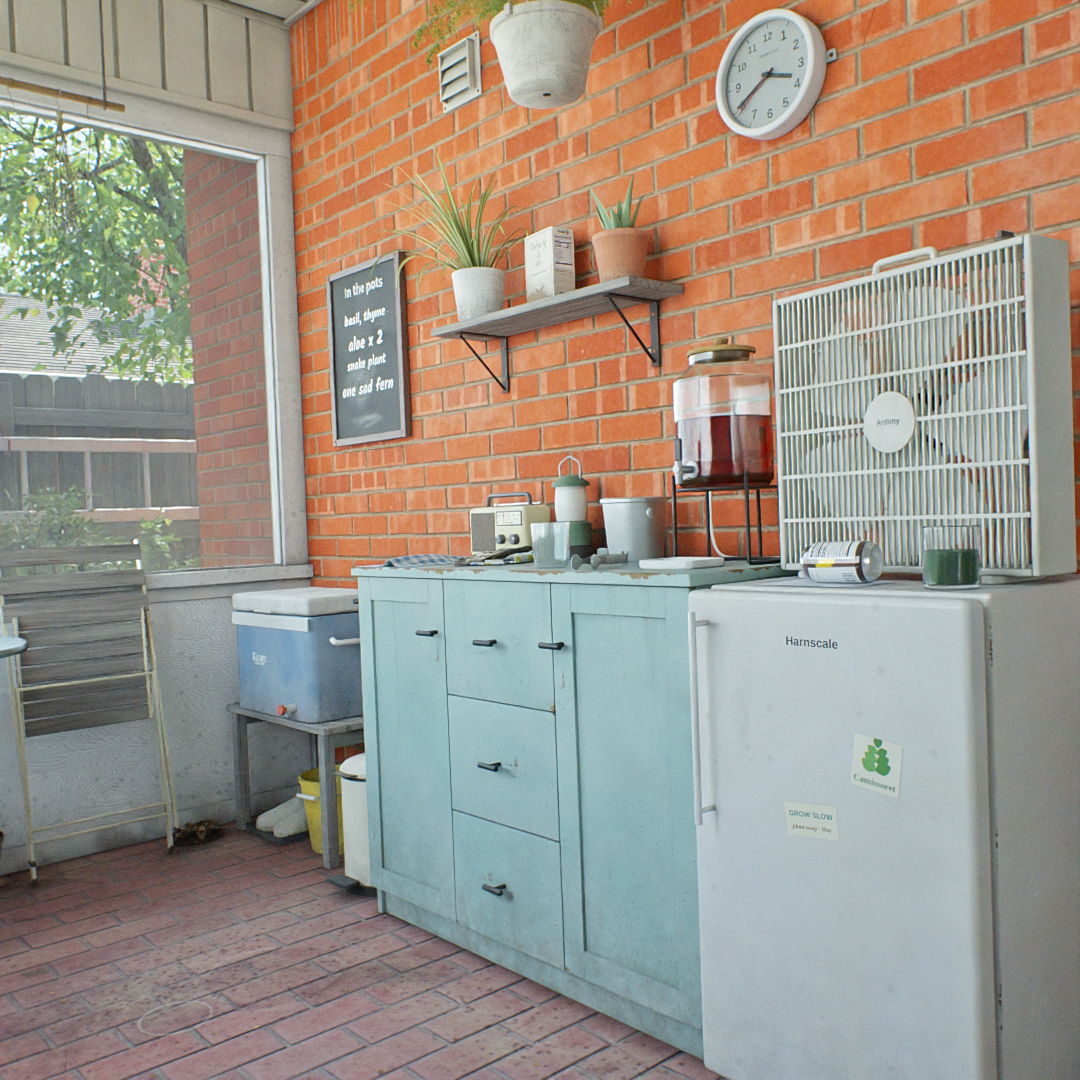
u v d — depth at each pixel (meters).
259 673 3.171
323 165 3.462
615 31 2.460
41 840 2.886
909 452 1.674
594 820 1.982
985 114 1.813
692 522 2.346
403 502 3.199
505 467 2.827
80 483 5.454
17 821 3.019
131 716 3.130
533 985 2.156
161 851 3.150
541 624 2.059
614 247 2.288
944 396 1.620
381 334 3.214
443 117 2.968
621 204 2.470
